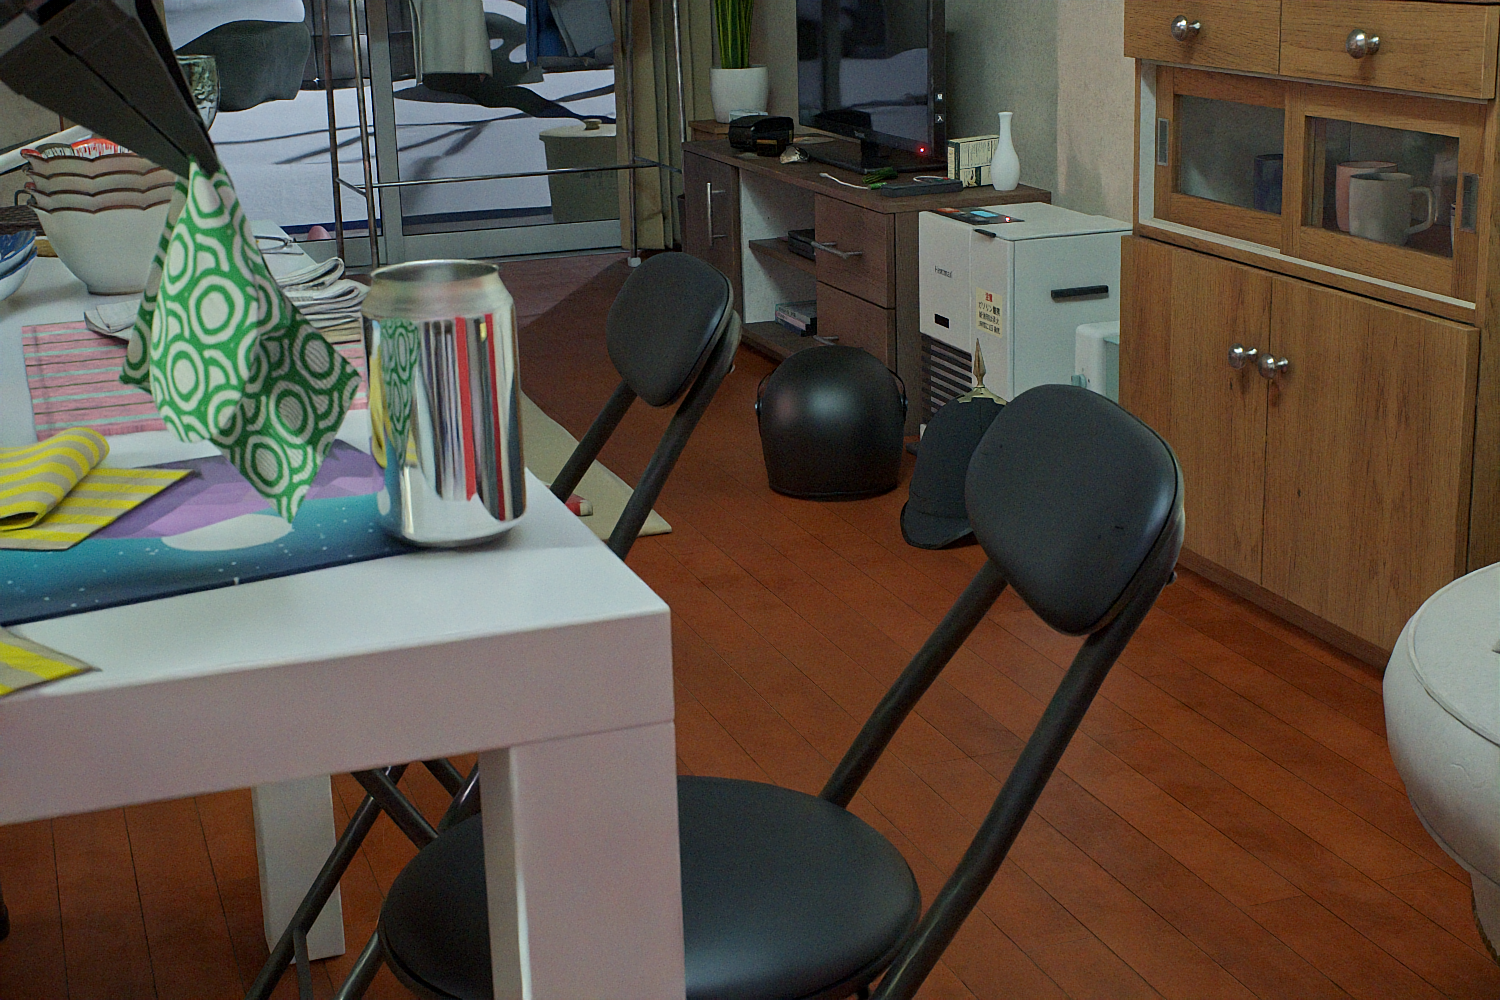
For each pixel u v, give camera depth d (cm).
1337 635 283.6
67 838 237.2
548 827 86.1
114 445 114.0
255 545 94.3
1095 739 255.9
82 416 118.9
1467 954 202.3
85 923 217.0
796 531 343.2
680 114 544.0
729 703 270.9
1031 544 120.0
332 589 88.8
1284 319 276.9
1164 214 311.1
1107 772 246.3
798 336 460.2
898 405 359.1
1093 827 232.0
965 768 248.7
